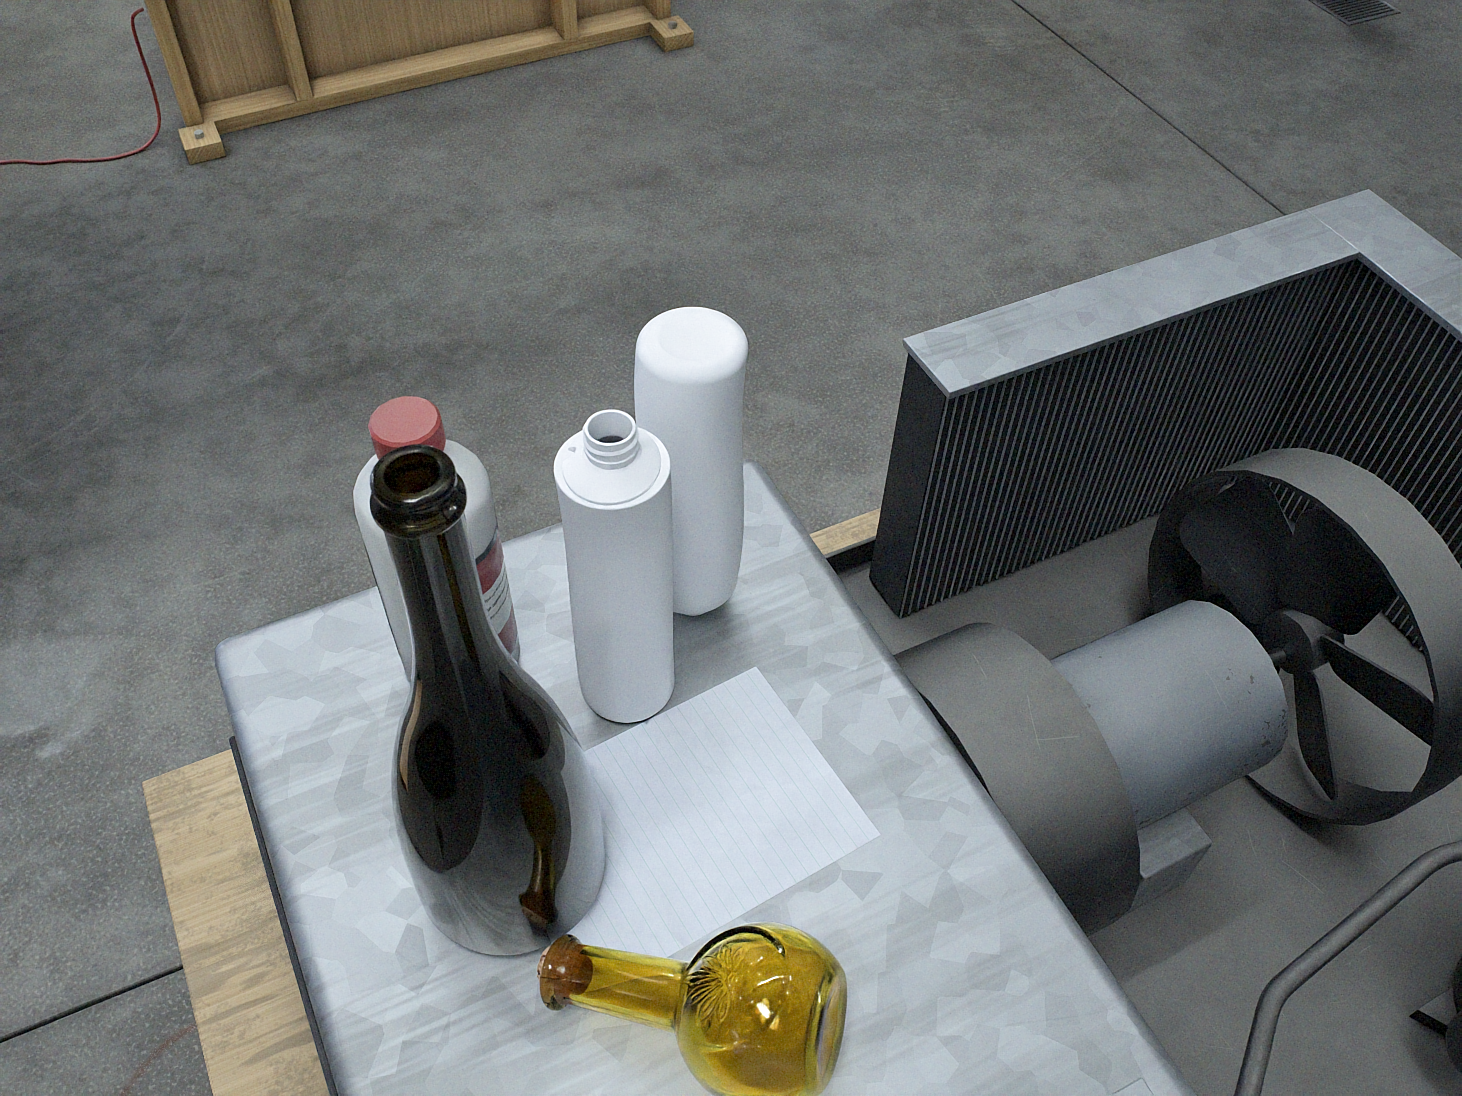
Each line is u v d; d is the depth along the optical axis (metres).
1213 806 0.934
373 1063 0.586
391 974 0.614
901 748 0.703
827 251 2.593
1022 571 1.075
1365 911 0.630
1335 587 0.828
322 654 0.735
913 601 1.027
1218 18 3.289
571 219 2.644
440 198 2.682
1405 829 0.924
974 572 1.039
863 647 0.747
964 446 0.893
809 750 0.701
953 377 0.839
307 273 2.511
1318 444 1.055
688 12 3.228
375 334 2.397
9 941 1.617
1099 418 0.951
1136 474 1.046
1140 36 3.212
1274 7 3.340
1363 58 3.179
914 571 0.992
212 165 2.747
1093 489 1.029
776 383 2.334
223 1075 0.817
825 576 0.781
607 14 3.136
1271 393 1.051
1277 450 0.865
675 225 2.638
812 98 2.973
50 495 2.116
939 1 3.300
